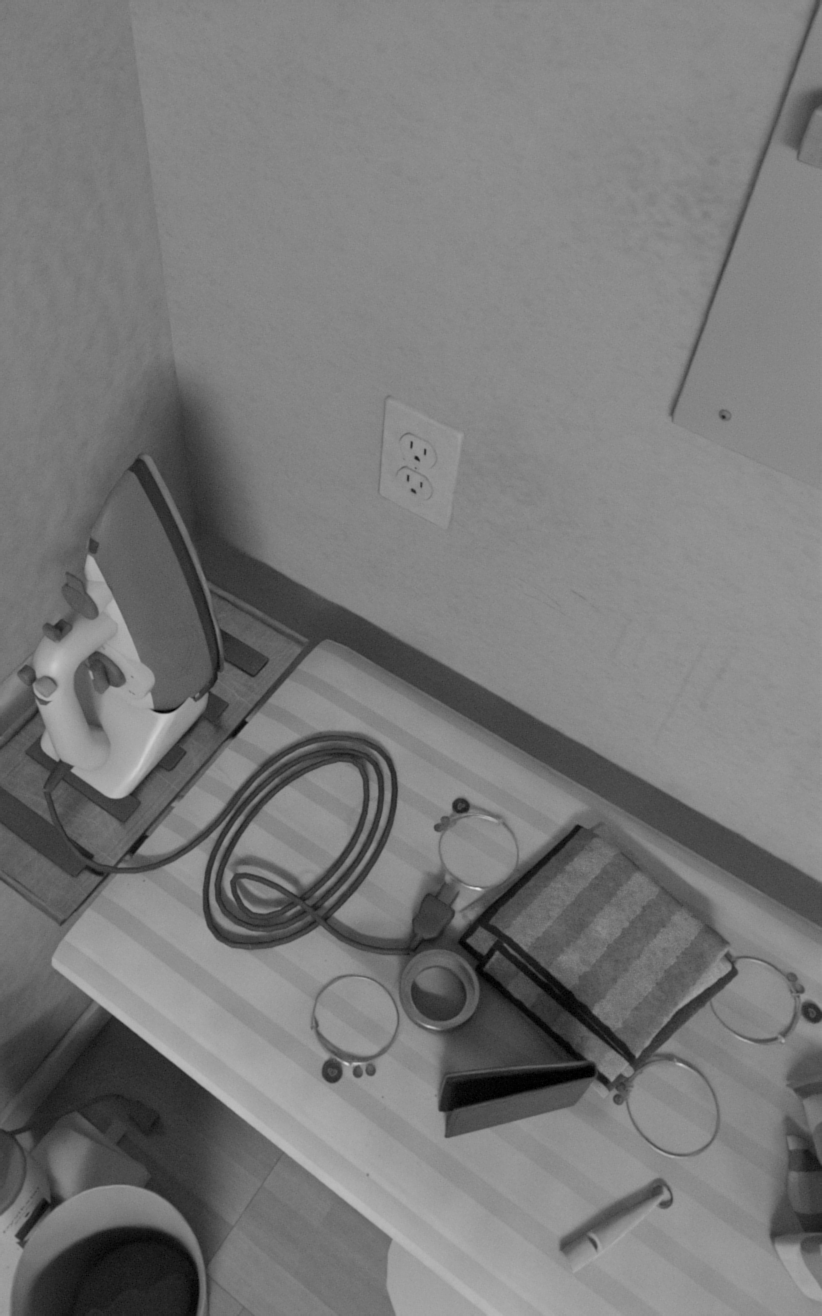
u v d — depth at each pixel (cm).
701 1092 85.0
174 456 113.8
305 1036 87.6
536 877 92.9
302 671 106.9
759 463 73.5
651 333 71.8
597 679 99.4
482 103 68.0
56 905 94.3
